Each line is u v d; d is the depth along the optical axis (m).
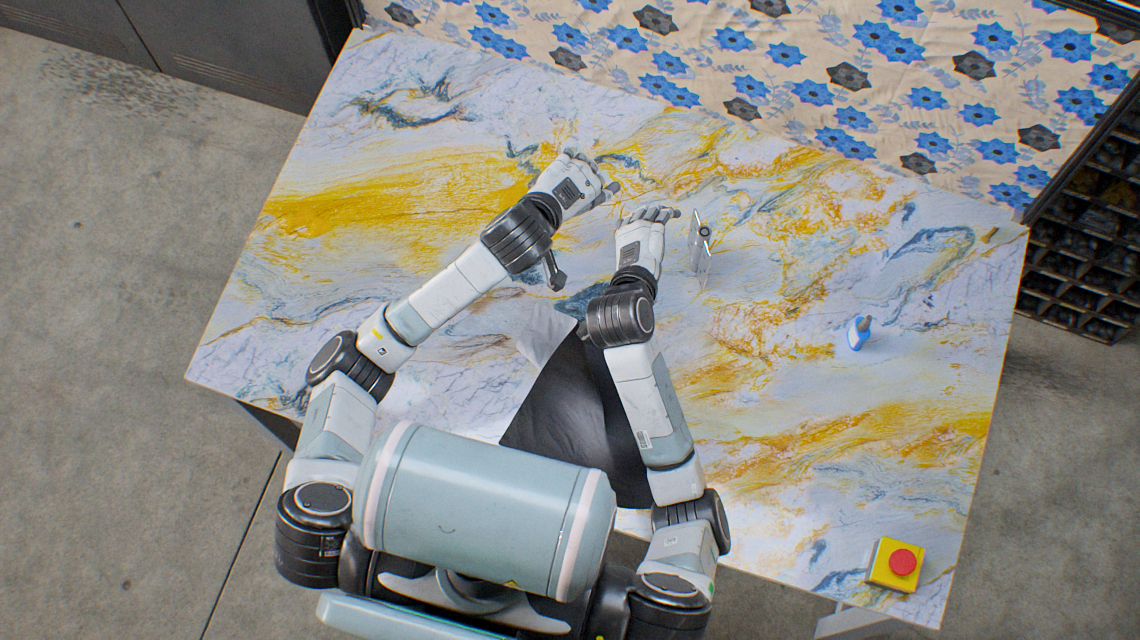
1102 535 2.367
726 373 1.738
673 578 1.194
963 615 2.314
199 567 2.367
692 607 1.149
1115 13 1.280
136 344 2.551
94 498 2.421
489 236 1.390
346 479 1.259
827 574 1.625
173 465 2.448
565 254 1.811
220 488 2.430
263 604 2.339
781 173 1.859
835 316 1.769
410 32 1.961
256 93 2.629
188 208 2.675
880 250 1.809
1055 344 2.529
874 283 1.788
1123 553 2.351
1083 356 2.518
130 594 2.344
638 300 1.429
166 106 2.780
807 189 1.848
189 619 2.326
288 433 2.150
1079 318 2.484
